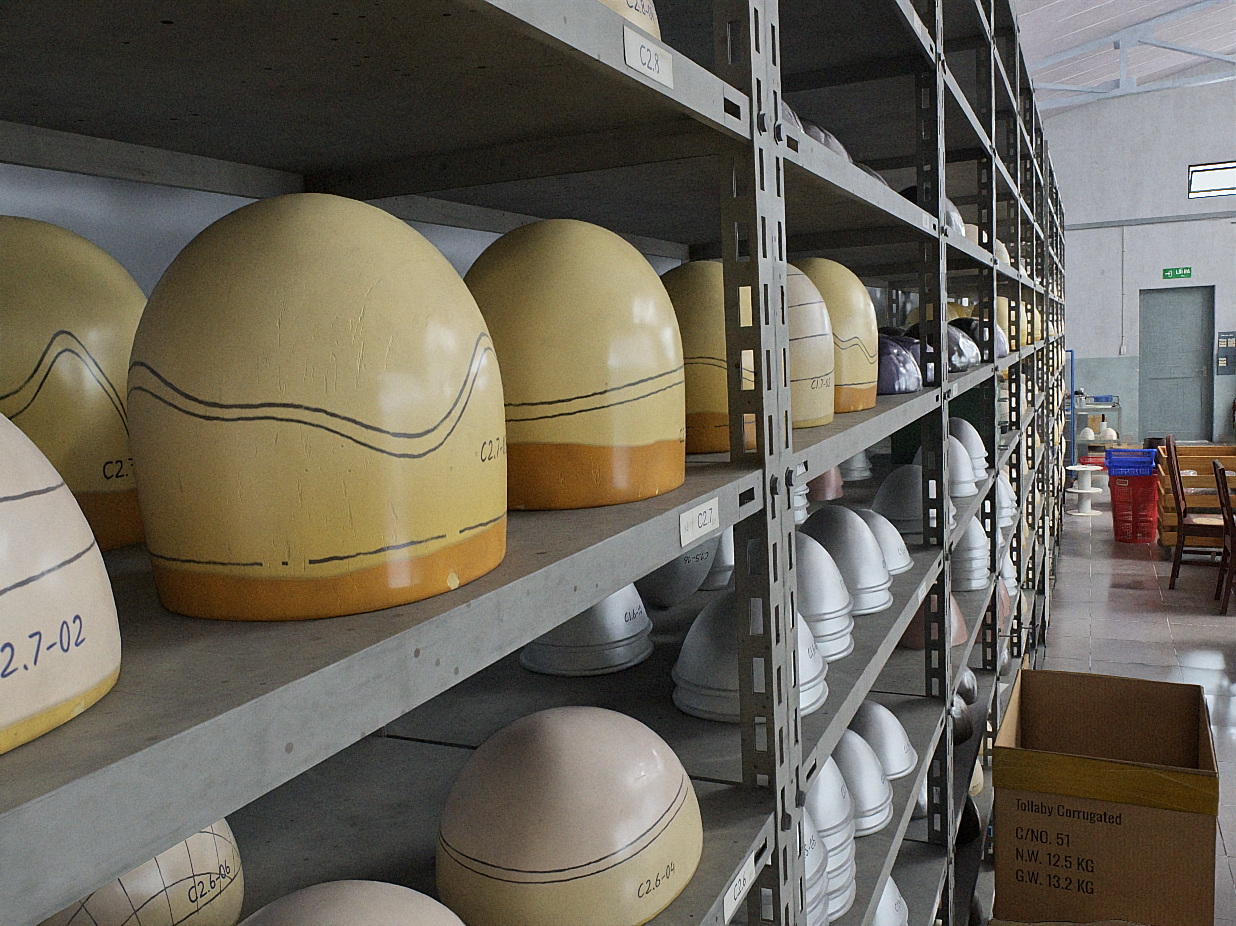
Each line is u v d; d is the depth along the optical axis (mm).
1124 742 2422
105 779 263
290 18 523
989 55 2585
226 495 392
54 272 553
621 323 636
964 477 2269
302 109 715
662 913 680
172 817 282
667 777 718
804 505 2051
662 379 667
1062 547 8362
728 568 1547
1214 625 6065
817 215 1527
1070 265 15057
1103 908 2006
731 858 747
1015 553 4014
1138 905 1977
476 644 422
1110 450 8081
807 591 1171
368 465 399
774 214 806
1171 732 2375
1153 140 14420
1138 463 8130
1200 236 14332
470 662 418
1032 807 2043
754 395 820
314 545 394
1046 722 2494
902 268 2735
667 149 821
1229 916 3136
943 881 1768
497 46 590
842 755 1355
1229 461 7425
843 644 1203
